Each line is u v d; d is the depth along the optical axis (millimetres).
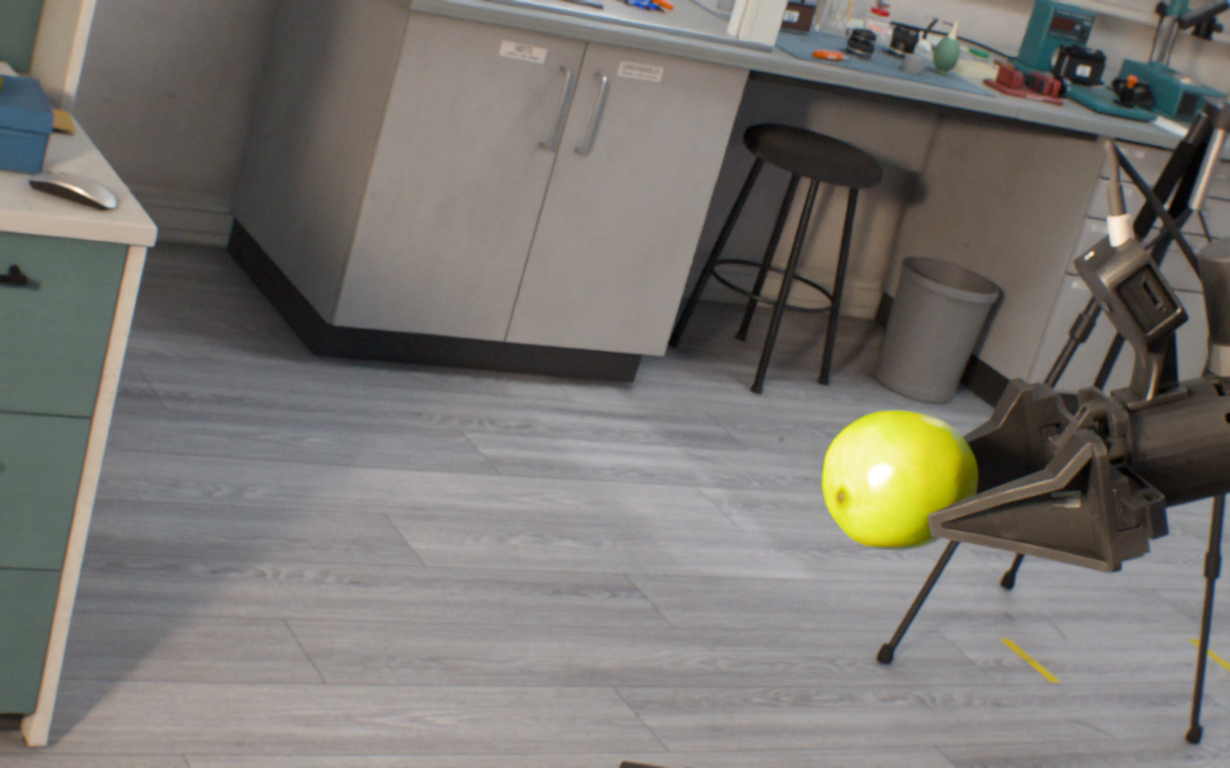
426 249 4427
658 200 4631
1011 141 5461
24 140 2613
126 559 3415
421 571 3683
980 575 4373
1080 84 5357
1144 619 4391
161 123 4827
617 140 4525
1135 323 1000
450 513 3941
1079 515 994
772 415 4940
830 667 3774
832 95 5524
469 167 4395
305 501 3813
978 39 5755
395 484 3993
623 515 4156
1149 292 1006
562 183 4508
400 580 3628
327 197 4467
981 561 4447
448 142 4350
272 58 4788
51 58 2972
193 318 4495
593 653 3575
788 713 3563
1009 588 4342
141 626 3228
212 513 3661
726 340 5370
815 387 5218
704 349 5254
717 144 4640
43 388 2611
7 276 2494
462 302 4516
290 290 4620
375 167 4300
